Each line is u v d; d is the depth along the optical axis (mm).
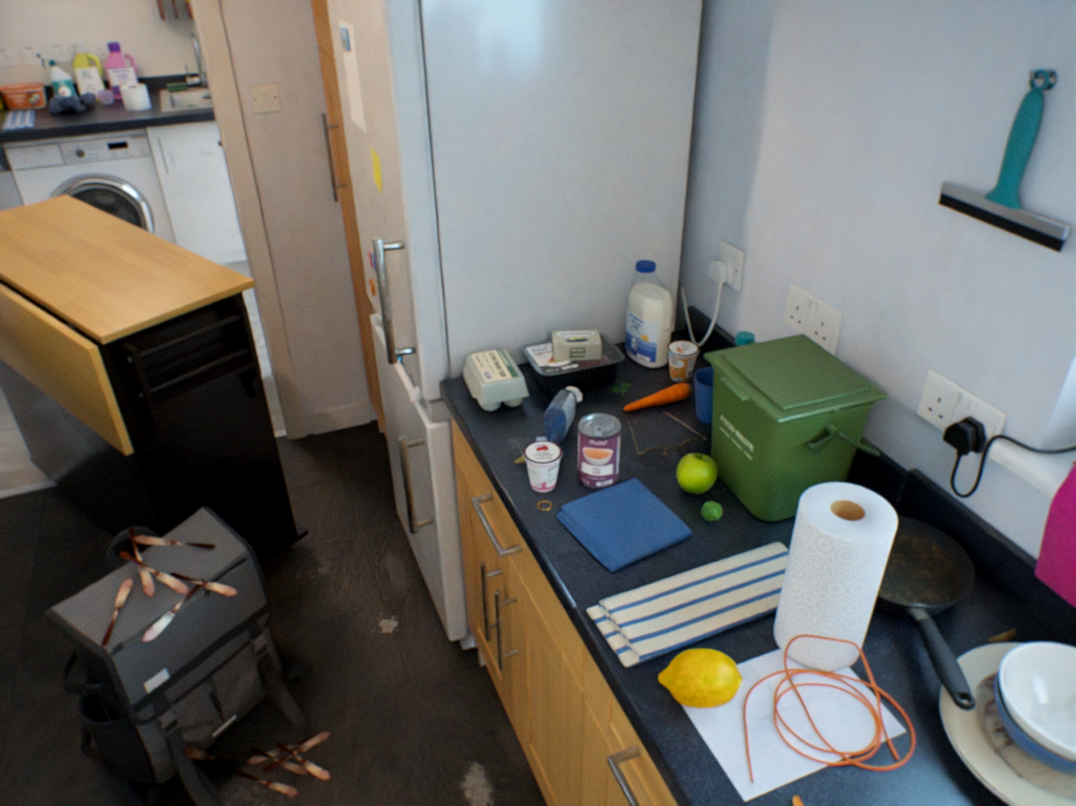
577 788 1483
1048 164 1030
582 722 1366
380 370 2323
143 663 1759
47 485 2941
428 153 1531
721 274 1701
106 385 1931
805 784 967
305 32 2492
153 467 2130
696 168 1775
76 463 2534
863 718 1040
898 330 1327
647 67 1599
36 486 2937
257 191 2670
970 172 1138
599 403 1670
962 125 1133
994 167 1101
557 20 1489
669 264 1856
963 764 985
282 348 2960
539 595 1441
